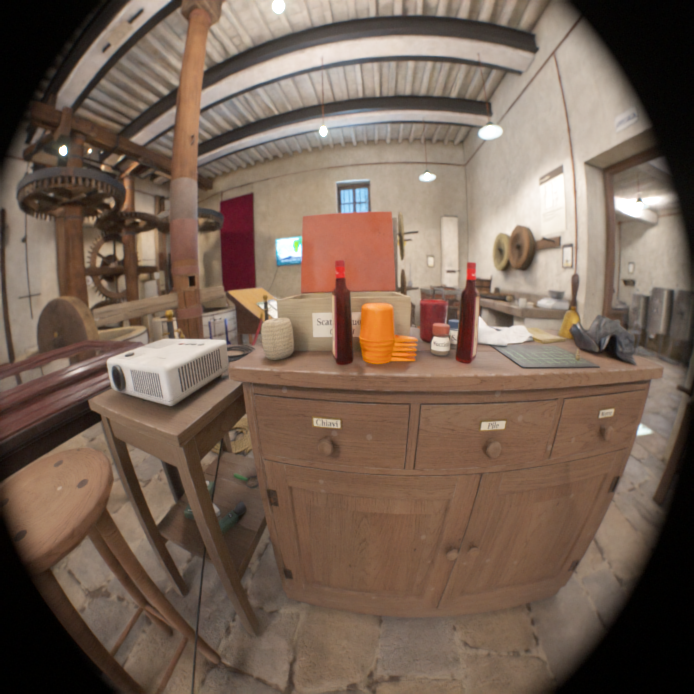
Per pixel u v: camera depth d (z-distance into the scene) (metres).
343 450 0.480
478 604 0.518
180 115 1.317
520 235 2.587
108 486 0.276
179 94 1.281
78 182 1.688
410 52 2.105
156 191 4.792
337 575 0.579
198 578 0.697
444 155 4.668
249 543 0.608
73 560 0.529
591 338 0.452
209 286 6.531
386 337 0.446
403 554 0.515
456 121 3.392
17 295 1.802
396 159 4.927
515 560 0.460
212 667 0.417
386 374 0.412
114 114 2.336
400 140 4.708
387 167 5.009
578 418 0.360
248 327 2.186
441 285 4.817
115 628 0.397
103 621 0.395
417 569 0.520
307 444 0.494
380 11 1.790
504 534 0.450
